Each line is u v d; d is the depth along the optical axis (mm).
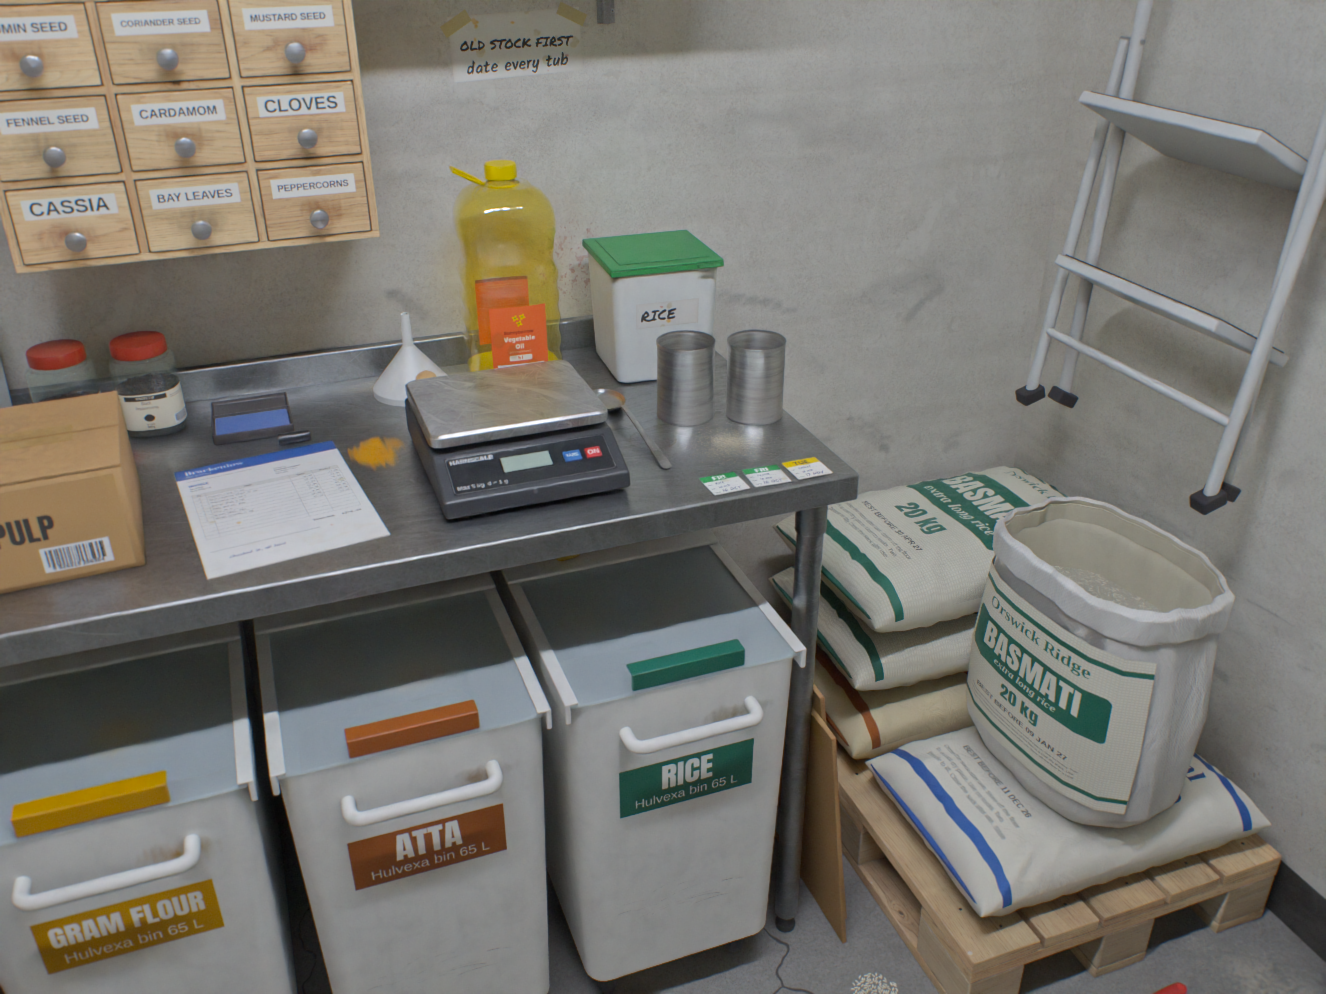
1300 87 1642
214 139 1422
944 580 1931
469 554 1354
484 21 1673
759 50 1840
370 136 1688
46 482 1234
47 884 1302
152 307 1686
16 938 1322
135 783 1295
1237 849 1900
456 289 1837
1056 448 2296
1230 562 1918
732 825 1672
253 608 1286
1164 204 1920
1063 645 1663
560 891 1836
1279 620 1842
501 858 1537
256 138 1438
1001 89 2027
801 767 1759
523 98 1742
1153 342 1997
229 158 1437
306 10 1394
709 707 1544
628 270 1687
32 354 1543
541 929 1637
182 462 1553
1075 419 2226
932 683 2085
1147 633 1566
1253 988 1830
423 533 1379
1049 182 2151
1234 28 1730
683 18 1774
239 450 1585
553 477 1431
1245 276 1789
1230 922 1924
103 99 1360
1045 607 1696
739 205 1947
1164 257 1940
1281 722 1874
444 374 1765
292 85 1427
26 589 1275
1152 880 1854
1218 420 1676
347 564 1318
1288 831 1899
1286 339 1738
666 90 1815
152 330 1700
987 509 2092
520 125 1758
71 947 1354
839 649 2018
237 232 1479
